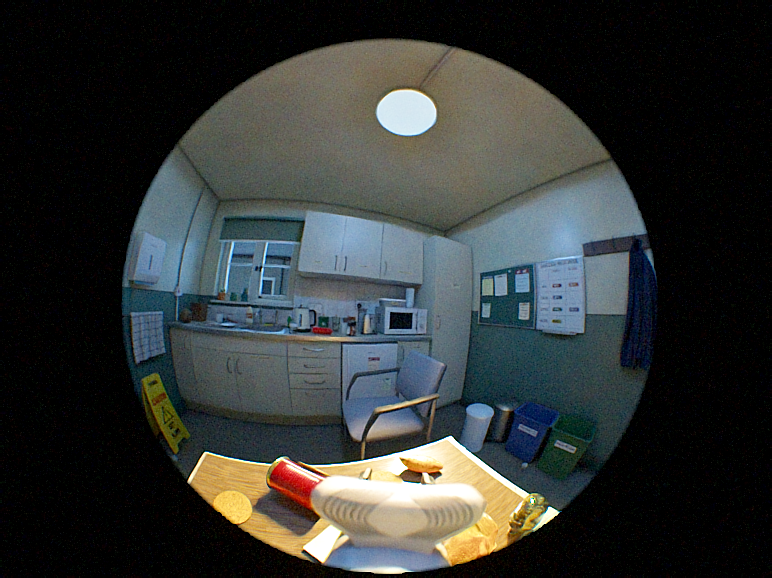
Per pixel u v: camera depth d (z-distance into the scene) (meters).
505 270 1.484
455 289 1.820
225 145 0.589
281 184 1.322
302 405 1.252
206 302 1.279
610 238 0.506
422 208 1.878
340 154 1.048
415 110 0.580
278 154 0.913
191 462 0.332
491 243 1.649
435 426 1.453
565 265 0.902
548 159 0.673
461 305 1.854
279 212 1.594
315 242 1.497
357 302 1.912
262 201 1.499
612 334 0.527
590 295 0.716
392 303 1.777
